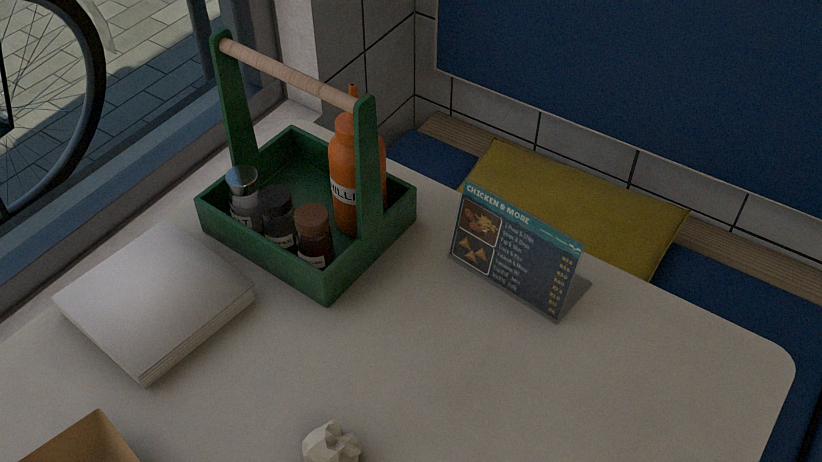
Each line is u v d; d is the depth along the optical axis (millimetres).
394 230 895
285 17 1281
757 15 1074
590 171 1507
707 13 1114
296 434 740
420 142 1483
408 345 810
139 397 768
